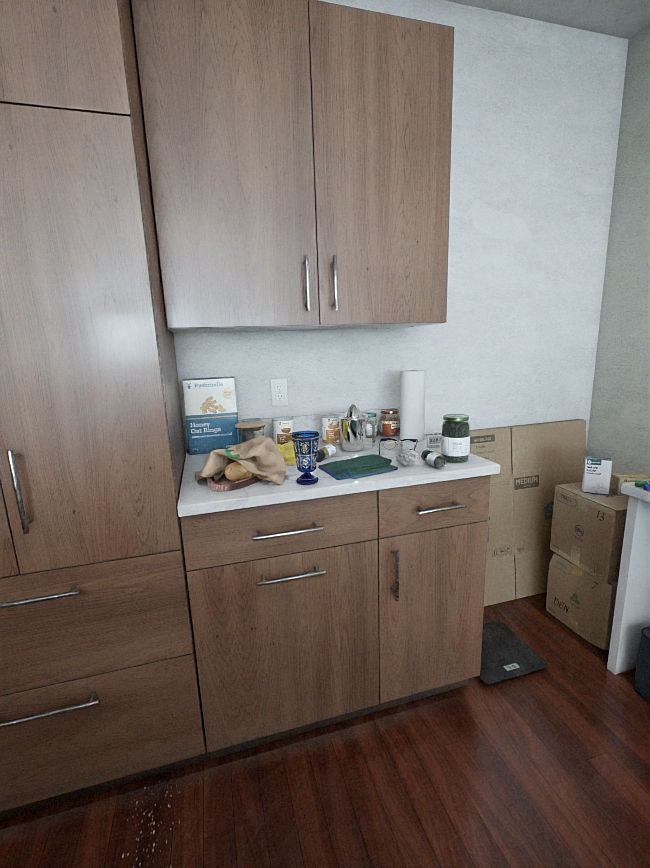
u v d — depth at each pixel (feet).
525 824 3.746
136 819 3.892
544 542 7.063
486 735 4.599
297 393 5.764
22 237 2.918
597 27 5.857
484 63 5.597
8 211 2.868
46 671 3.549
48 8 2.720
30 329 3.037
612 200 6.567
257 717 4.228
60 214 2.953
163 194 3.918
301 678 4.285
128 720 3.844
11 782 3.652
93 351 3.178
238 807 3.964
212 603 3.850
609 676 5.337
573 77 5.991
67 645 3.556
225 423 5.209
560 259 6.523
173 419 4.056
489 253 6.163
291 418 5.383
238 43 3.850
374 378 6.040
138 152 3.199
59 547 3.384
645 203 6.095
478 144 5.792
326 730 4.724
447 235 4.782
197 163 3.946
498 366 6.588
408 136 4.443
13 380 3.070
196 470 4.514
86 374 3.195
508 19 5.572
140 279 3.172
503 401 6.744
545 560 7.095
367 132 4.319
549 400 6.998
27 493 3.242
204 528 3.691
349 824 3.793
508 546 6.866
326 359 5.785
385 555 4.278
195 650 4.079
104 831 3.803
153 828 3.814
